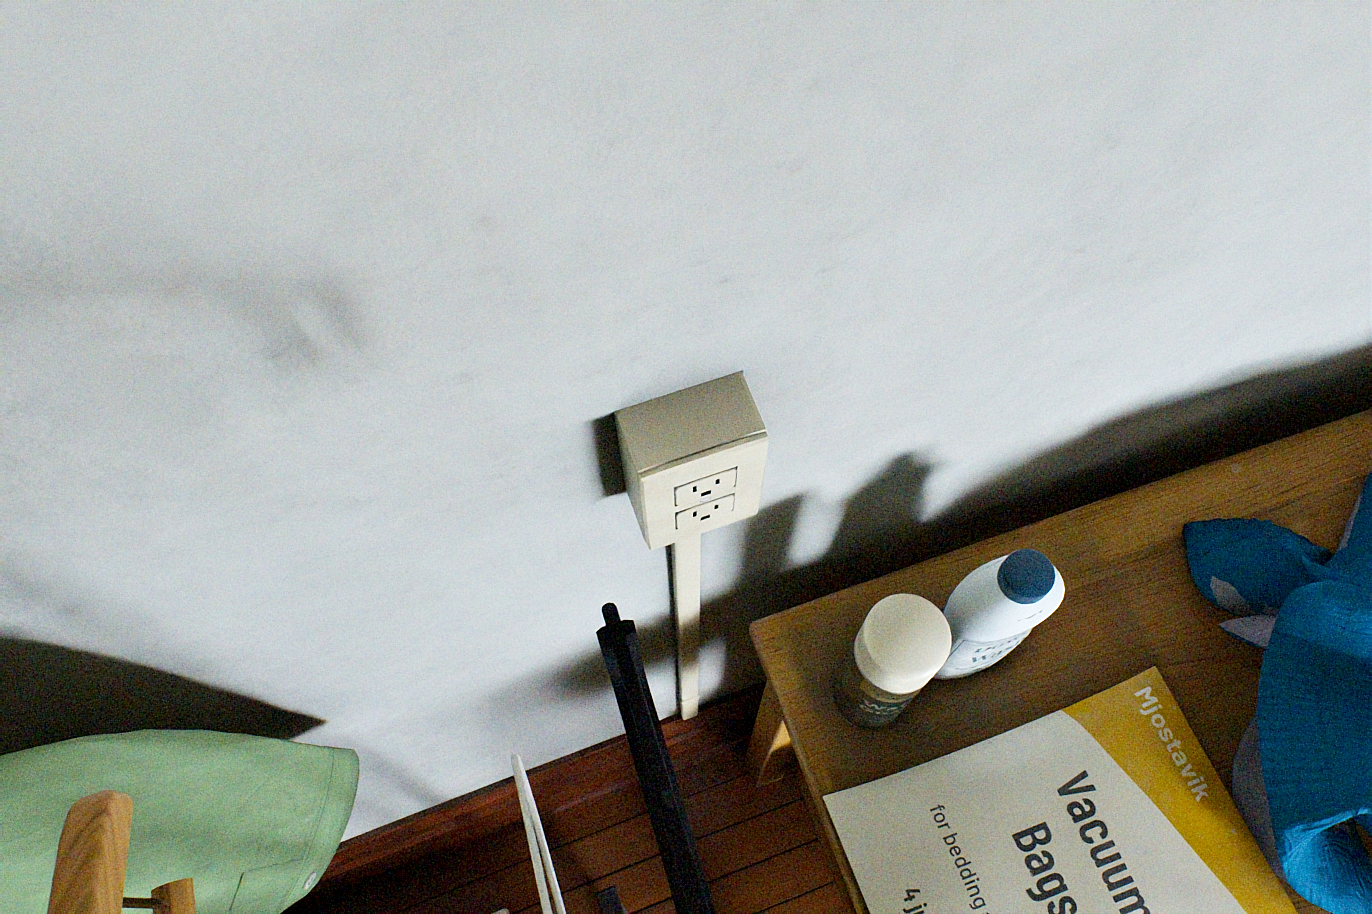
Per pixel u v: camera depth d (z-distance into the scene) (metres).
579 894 1.594
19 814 0.490
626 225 0.440
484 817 1.433
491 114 0.361
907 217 0.512
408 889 1.594
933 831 0.879
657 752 0.324
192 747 0.623
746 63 0.382
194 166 0.339
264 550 0.585
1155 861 0.871
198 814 0.634
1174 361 0.843
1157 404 0.930
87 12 0.286
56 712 0.681
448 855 1.597
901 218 0.511
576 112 0.374
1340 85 0.550
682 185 0.430
